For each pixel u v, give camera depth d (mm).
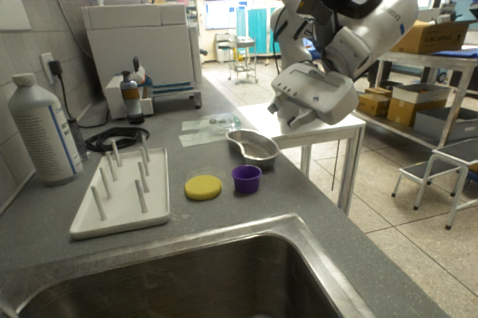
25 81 517
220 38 9003
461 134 2244
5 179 549
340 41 450
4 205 531
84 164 685
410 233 1671
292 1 847
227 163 650
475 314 1207
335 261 373
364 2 474
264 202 502
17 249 426
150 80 1211
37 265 389
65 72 991
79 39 1241
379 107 2858
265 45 8021
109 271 382
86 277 377
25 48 723
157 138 819
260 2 9194
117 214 486
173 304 437
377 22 477
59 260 396
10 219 496
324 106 454
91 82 1322
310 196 512
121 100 961
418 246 1575
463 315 1206
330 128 947
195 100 1208
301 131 929
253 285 467
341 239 409
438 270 1422
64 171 590
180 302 440
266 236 428
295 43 982
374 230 1710
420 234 1659
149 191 549
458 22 2019
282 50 977
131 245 415
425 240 1613
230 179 583
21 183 602
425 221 1759
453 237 1623
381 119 2803
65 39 1051
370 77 4468
